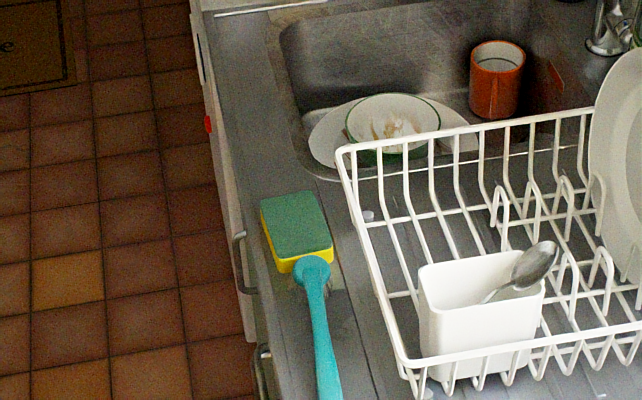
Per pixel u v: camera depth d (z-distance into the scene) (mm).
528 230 1225
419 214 1276
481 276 1059
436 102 1650
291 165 1346
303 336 1150
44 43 3082
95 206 2603
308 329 1157
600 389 1086
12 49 3066
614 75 1163
